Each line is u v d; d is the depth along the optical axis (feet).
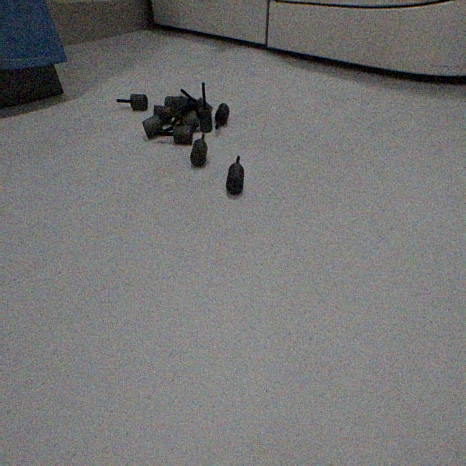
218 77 2.493
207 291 0.936
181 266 1.012
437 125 1.761
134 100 1.951
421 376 0.749
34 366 0.781
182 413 0.694
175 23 3.759
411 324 0.849
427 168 1.433
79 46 3.309
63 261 1.038
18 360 0.795
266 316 0.870
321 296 0.919
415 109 1.940
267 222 1.170
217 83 2.384
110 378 0.752
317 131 1.740
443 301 0.903
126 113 1.967
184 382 0.743
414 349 0.797
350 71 2.551
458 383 0.744
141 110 2.001
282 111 1.961
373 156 1.523
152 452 0.641
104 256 1.052
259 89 2.270
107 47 3.293
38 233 1.142
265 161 1.508
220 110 1.766
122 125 1.834
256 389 0.728
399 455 0.639
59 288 0.955
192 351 0.799
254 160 1.517
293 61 2.801
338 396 0.715
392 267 0.998
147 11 3.968
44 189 1.352
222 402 0.709
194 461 0.629
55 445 0.661
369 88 2.243
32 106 2.053
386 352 0.791
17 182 1.392
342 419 0.681
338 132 1.725
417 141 1.630
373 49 2.375
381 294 0.922
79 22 3.341
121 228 1.156
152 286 0.954
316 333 0.831
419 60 2.223
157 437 0.660
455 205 1.228
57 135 1.744
